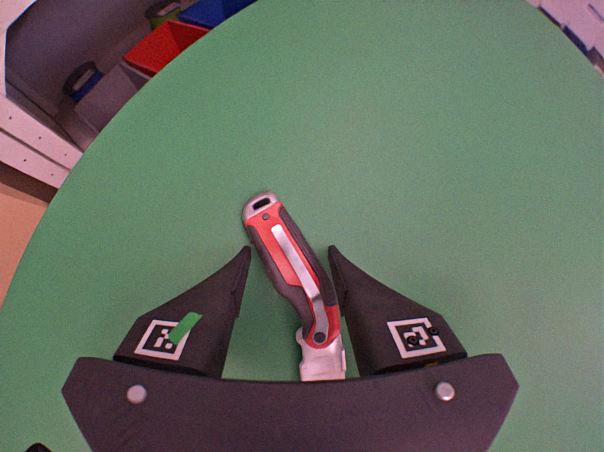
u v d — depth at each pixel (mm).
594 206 197
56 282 160
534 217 187
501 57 239
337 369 145
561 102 234
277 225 154
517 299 169
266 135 191
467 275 173
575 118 230
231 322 108
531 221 186
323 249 174
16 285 155
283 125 193
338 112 198
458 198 186
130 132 190
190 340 79
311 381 61
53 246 166
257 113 195
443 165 192
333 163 188
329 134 193
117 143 187
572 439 128
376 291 110
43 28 325
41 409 130
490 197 188
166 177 182
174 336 79
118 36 563
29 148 184
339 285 127
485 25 257
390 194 184
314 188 183
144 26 587
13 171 244
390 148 193
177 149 187
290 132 192
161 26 428
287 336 161
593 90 269
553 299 170
